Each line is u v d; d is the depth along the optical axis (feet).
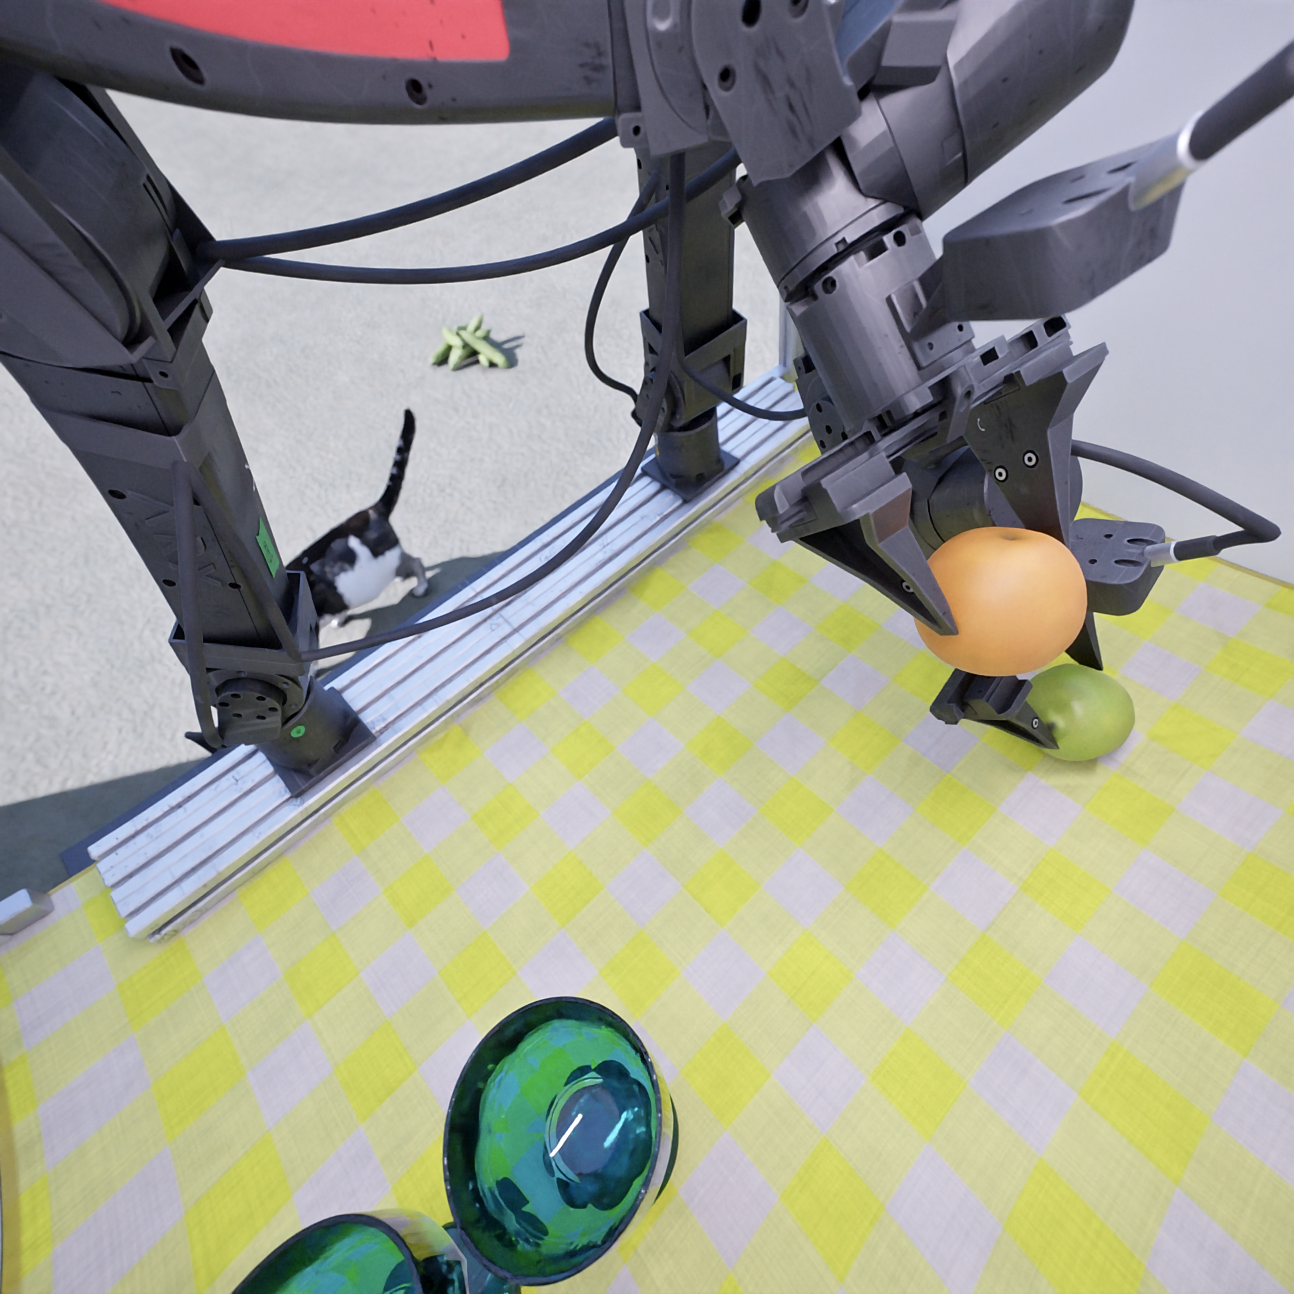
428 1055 1.540
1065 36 0.810
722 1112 1.419
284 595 1.490
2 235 0.827
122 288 0.896
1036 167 1.761
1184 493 1.105
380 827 1.852
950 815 1.692
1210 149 0.652
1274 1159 1.337
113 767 5.711
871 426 0.985
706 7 0.726
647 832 1.754
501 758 1.922
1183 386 1.812
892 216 0.902
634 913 1.650
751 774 1.808
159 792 2.006
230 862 1.742
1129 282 1.761
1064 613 1.005
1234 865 1.572
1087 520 1.356
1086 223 0.681
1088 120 1.663
